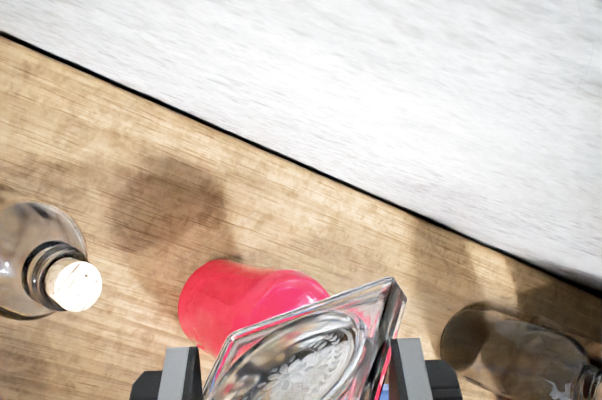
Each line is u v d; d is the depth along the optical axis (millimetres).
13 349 416
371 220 516
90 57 382
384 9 177
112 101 424
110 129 425
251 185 470
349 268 513
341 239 507
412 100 247
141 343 450
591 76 173
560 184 292
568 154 245
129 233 438
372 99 264
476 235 549
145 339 451
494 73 194
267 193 476
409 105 255
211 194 459
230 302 421
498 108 222
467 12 162
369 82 244
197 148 451
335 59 232
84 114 417
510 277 584
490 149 276
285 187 482
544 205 345
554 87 188
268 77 287
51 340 425
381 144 339
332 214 501
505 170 301
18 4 317
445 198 428
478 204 408
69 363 432
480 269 568
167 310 455
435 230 543
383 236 522
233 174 464
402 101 253
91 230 428
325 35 212
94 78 419
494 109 225
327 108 304
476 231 526
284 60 254
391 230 525
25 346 419
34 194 411
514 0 148
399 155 349
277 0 197
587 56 162
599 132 211
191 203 453
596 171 254
